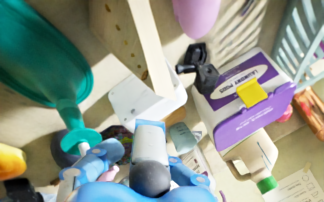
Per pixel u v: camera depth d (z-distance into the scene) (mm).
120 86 318
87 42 254
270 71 373
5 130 311
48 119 316
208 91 354
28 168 390
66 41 241
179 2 241
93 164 145
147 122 116
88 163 142
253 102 356
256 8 332
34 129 322
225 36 338
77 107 247
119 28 213
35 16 227
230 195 756
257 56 384
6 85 260
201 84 336
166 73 219
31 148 351
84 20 241
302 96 665
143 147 91
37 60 236
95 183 72
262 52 386
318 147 735
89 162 144
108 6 217
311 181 719
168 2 261
